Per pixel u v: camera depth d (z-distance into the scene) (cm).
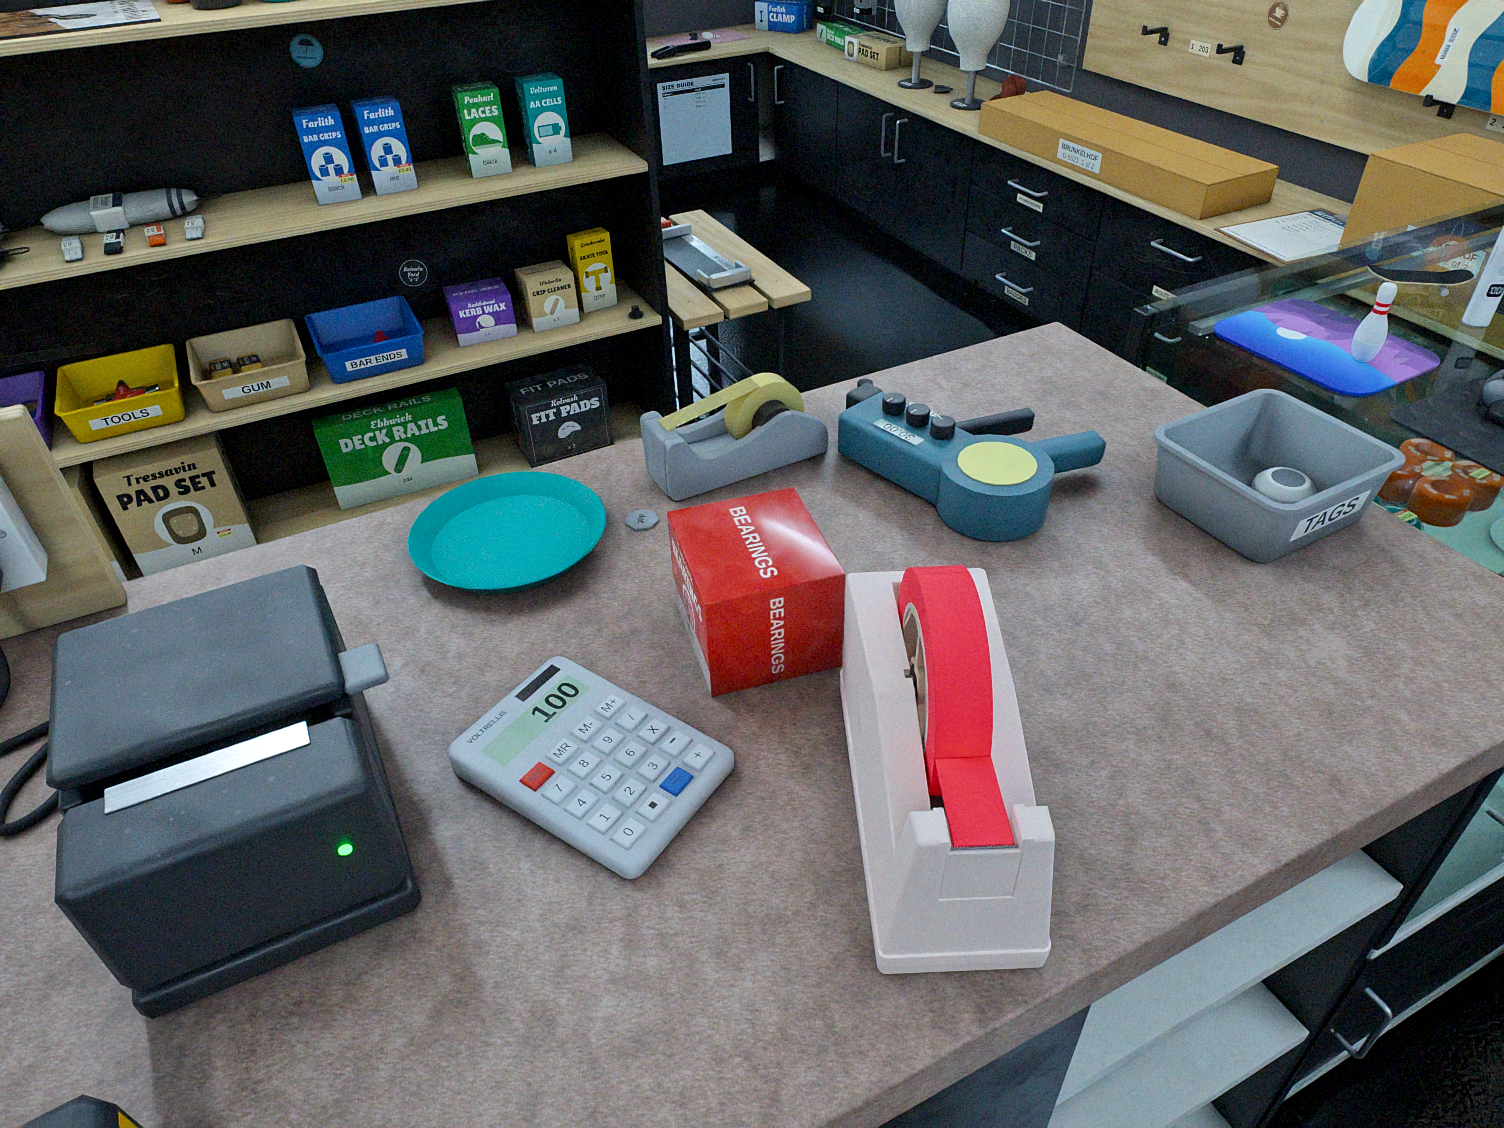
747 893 54.1
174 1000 49.0
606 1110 45.6
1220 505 74.7
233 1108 46.1
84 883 43.6
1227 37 260.7
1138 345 104.4
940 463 78.2
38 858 57.0
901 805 48.8
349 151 178.4
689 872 55.2
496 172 191.9
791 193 408.2
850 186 372.7
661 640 69.7
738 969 50.8
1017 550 76.5
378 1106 46.0
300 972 51.2
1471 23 206.2
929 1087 48.5
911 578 52.9
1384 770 59.5
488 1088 46.5
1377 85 224.6
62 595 71.5
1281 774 59.4
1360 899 85.6
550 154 194.7
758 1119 45.2
